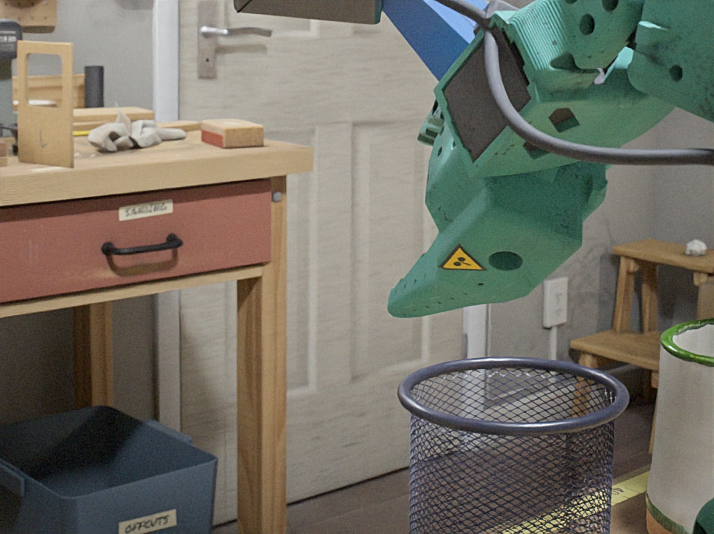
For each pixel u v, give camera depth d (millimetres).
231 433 2572
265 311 1858
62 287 1644
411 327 2881
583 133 351
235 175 1778
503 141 340
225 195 1801
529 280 374
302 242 2686
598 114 344
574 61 331
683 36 295
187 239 1763
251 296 1877
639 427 3132
